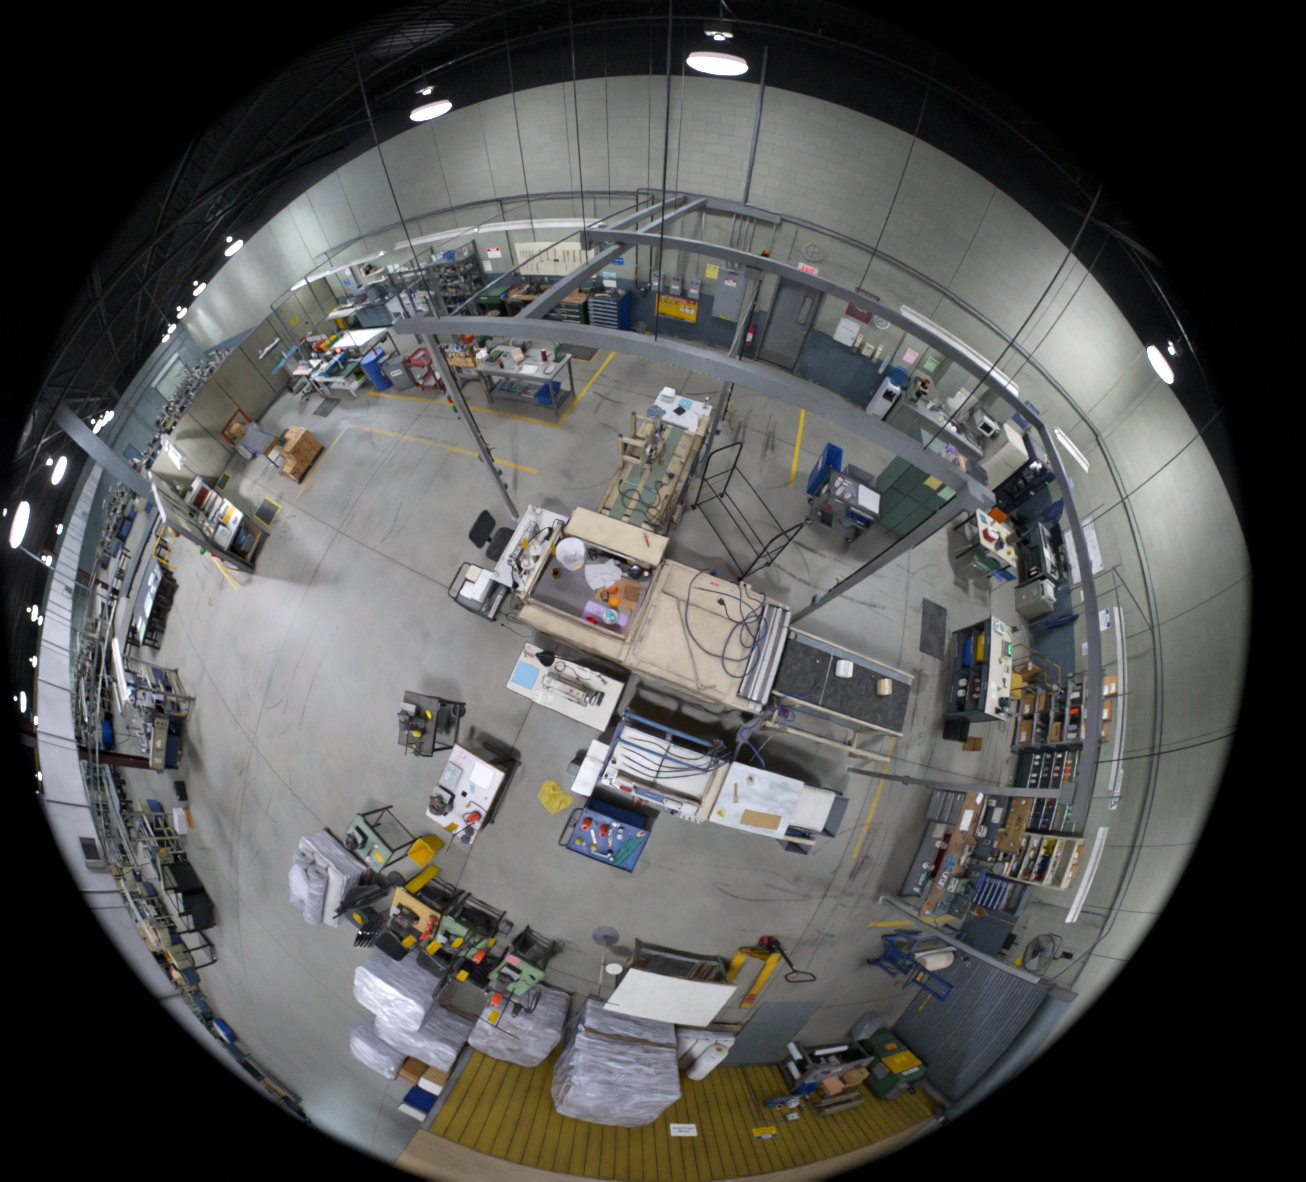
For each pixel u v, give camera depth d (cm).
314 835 304.4
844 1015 210.8
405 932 250.5
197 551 501.7
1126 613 171.7
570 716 335.8
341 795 356.5
